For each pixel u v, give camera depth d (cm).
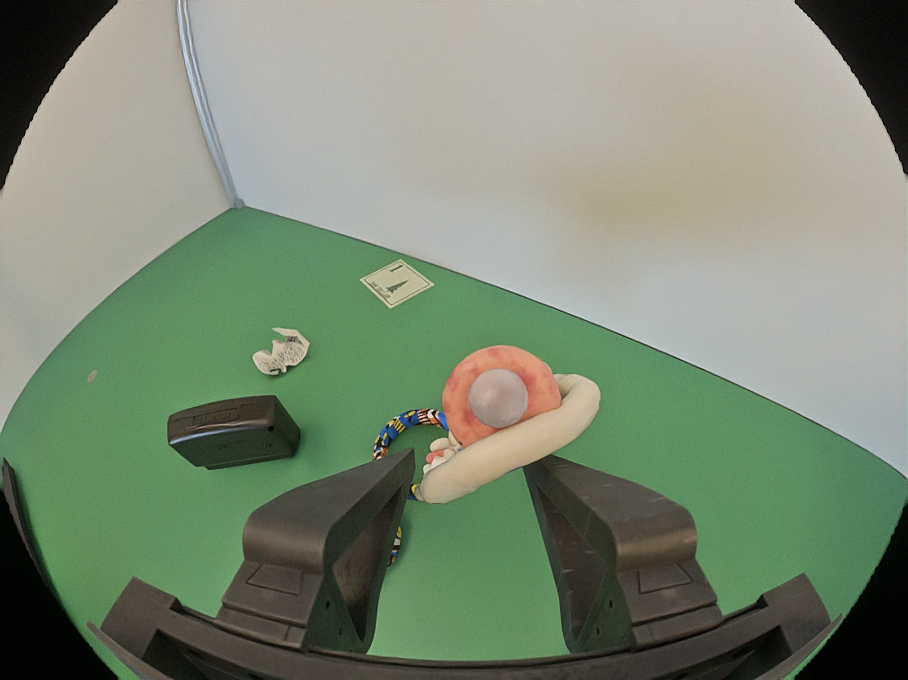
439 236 45.4
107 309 48.8
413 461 13.7
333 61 34.6
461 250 44.9
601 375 35.5
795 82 13.8
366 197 47.8
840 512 20.7
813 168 17.0
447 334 40.3
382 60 31.8
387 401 34.6
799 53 11.7
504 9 22.7
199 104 51.4
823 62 10.3
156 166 51.3
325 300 45.4
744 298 27.6
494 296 44.3
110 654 12.7
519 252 40.1
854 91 9.1
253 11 33.2
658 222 28.7
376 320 42.4
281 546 6.2
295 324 42.6
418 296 44.9
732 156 21.1
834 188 16.4
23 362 35.3
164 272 54.6
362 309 43.8
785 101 15.5
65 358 40.7
